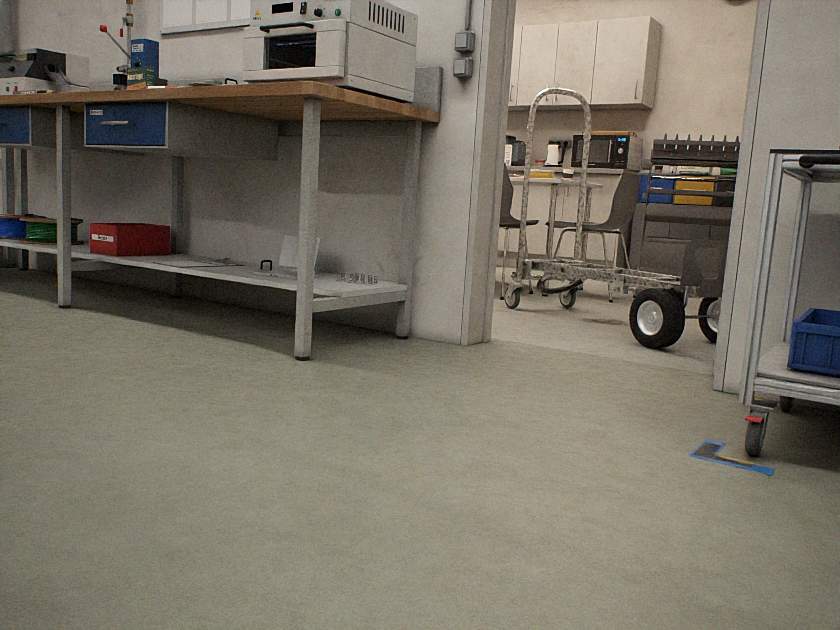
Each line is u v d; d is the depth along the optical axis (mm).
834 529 1399
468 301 2960
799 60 2261
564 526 1340
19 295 3570
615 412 2126
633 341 3327
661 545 1287
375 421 1901
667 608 1082
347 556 1179
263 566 1132
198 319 3215
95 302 3500
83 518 1256
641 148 6584
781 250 2334
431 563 1173
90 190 4234
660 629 1026
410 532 1278
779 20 2280
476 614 1035
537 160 7032
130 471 1473
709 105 6337
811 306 2302
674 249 5562
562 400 2224
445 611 1038
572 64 6612
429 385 2307
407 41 2745
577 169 6372
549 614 1046
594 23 6474
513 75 6927
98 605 1001
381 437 1777
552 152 6726
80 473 1448
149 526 1241
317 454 1634
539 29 6750
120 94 2844
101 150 3565
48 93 3097
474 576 1140
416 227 3063
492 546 1244
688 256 3045
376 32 2594
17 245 3780
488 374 2506
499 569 1167
